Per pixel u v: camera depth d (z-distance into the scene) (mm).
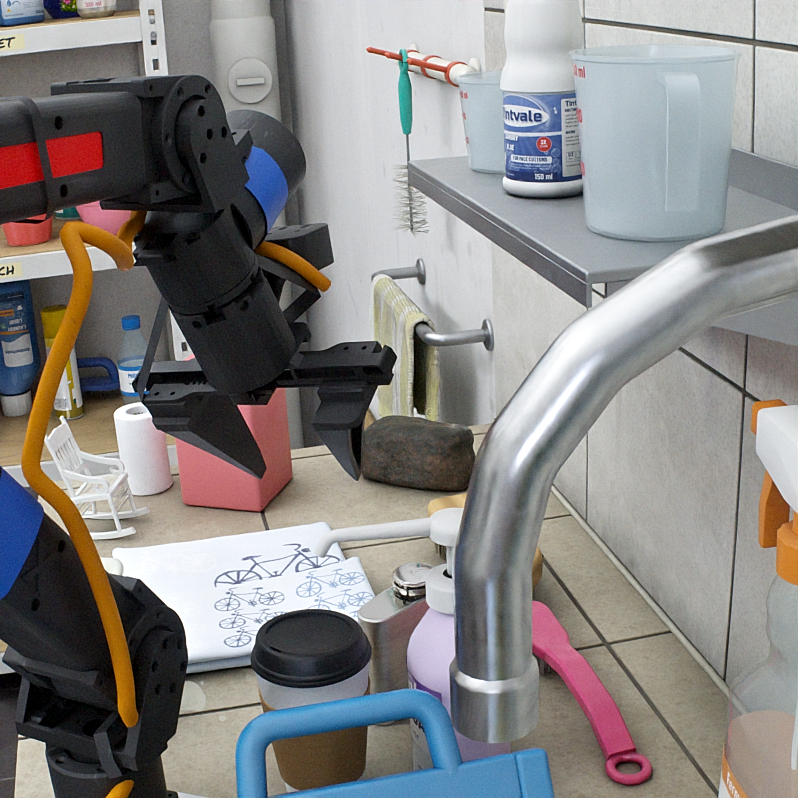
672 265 271
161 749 622
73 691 619
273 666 644
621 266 521
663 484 836
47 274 2014
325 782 669
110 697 596
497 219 630
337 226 2052
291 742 659
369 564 963
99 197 557
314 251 748
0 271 1994
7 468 2109
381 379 696
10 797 2021
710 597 780
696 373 763
